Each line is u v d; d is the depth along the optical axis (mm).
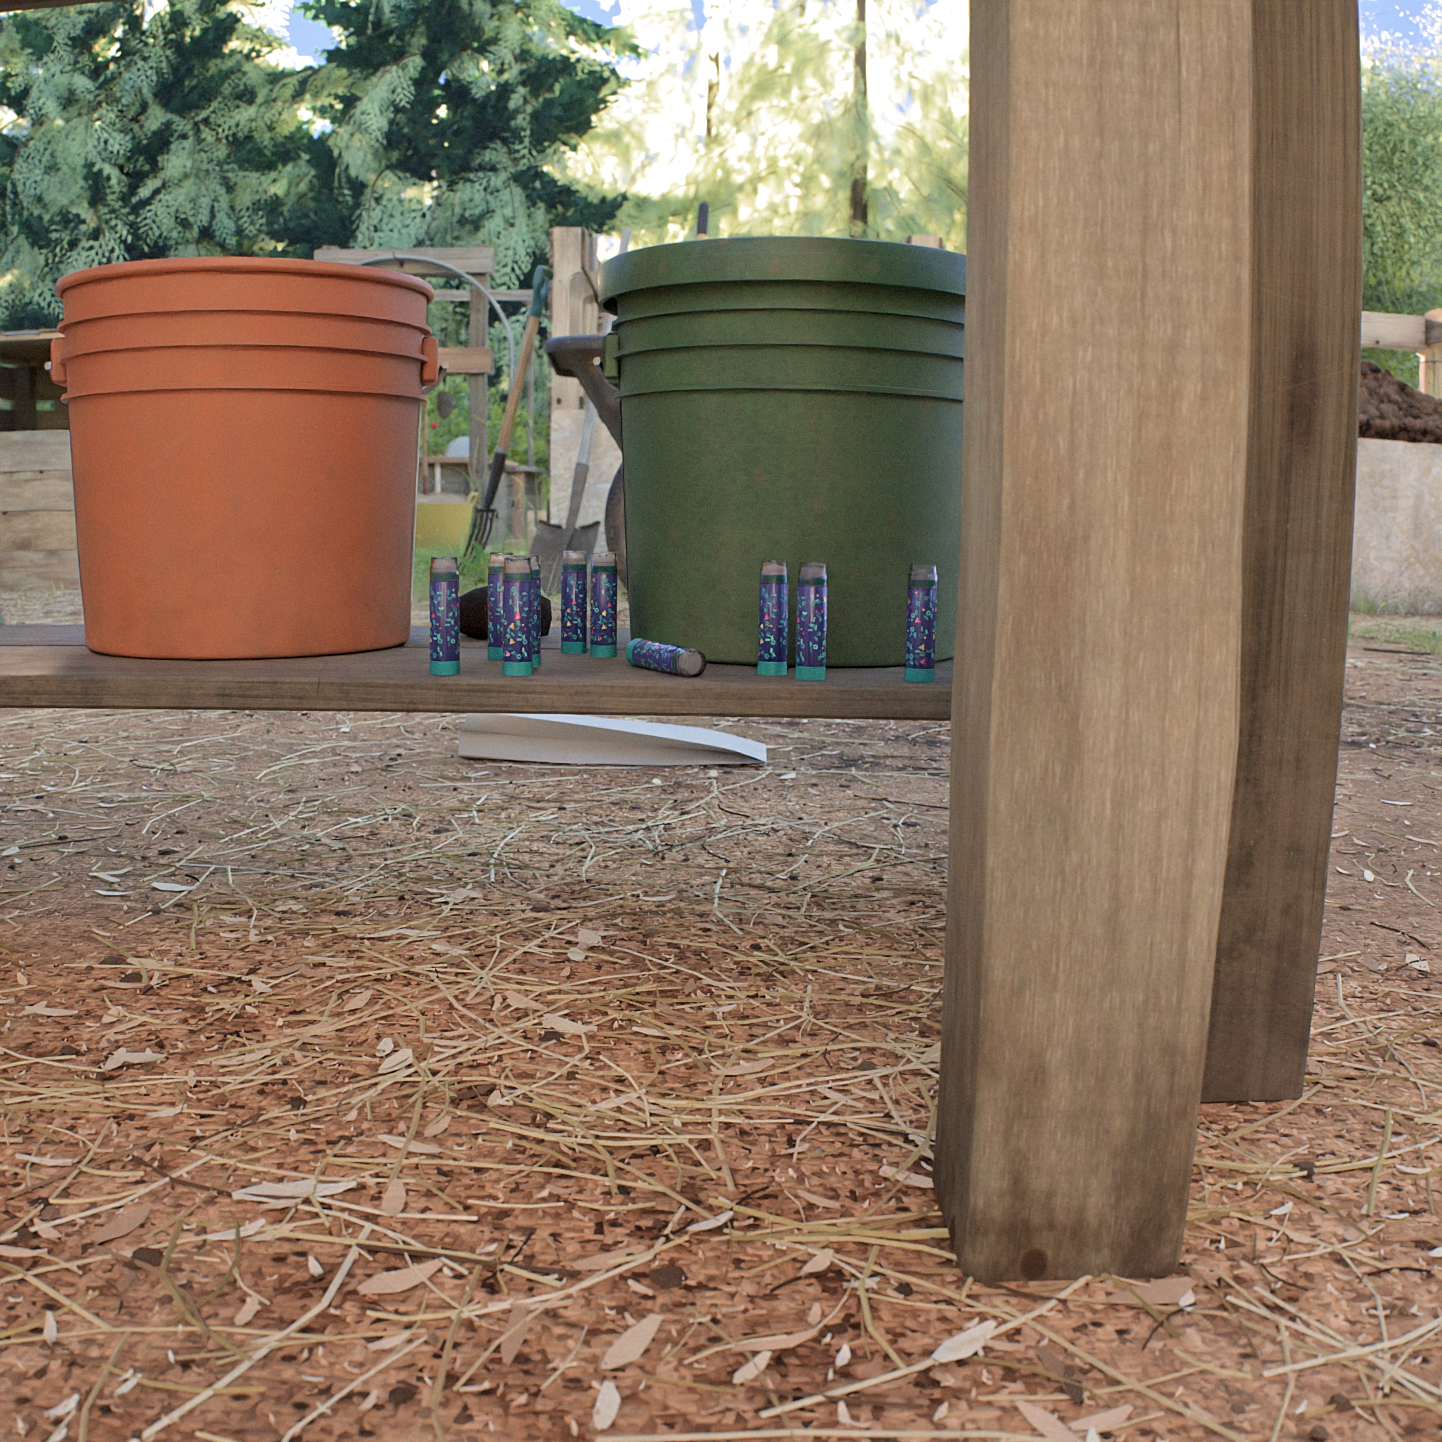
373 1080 730
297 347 821
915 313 811
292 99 19186
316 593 859
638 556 895
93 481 844
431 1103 703
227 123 18372
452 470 9312
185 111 18811
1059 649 503
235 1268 539
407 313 884
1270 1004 704
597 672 809
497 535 10201
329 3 16595
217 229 18803
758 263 787
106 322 812
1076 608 501
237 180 18303
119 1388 455
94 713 1969
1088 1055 529
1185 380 488
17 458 4842
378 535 889
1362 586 4865
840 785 1535
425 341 922
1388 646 3476
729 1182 627
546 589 4527
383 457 882
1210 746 509
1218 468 493
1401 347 5731
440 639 782
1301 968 701
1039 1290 536
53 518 4879
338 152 18568
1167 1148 535
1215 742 509
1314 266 643
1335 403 654
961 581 577
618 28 19563
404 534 920
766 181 18583
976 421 545
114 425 824
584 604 903
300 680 770
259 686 770
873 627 847
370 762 1628
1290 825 689
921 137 17963
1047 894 518
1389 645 3497
